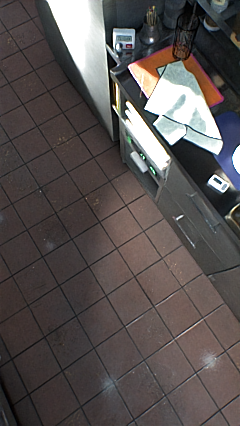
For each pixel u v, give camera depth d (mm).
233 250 1200
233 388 1732
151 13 1169
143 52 1244
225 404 1711
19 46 2365
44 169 2092
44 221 1992
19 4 2469
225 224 1061
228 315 1835
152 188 1731
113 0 1116
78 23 1408
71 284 1883
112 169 2092
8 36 2389
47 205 2022
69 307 1846
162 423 1687
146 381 1740
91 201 2029
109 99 1603
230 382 1740
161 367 1759
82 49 1553
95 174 2083
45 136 2160
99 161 2109
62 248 1943
